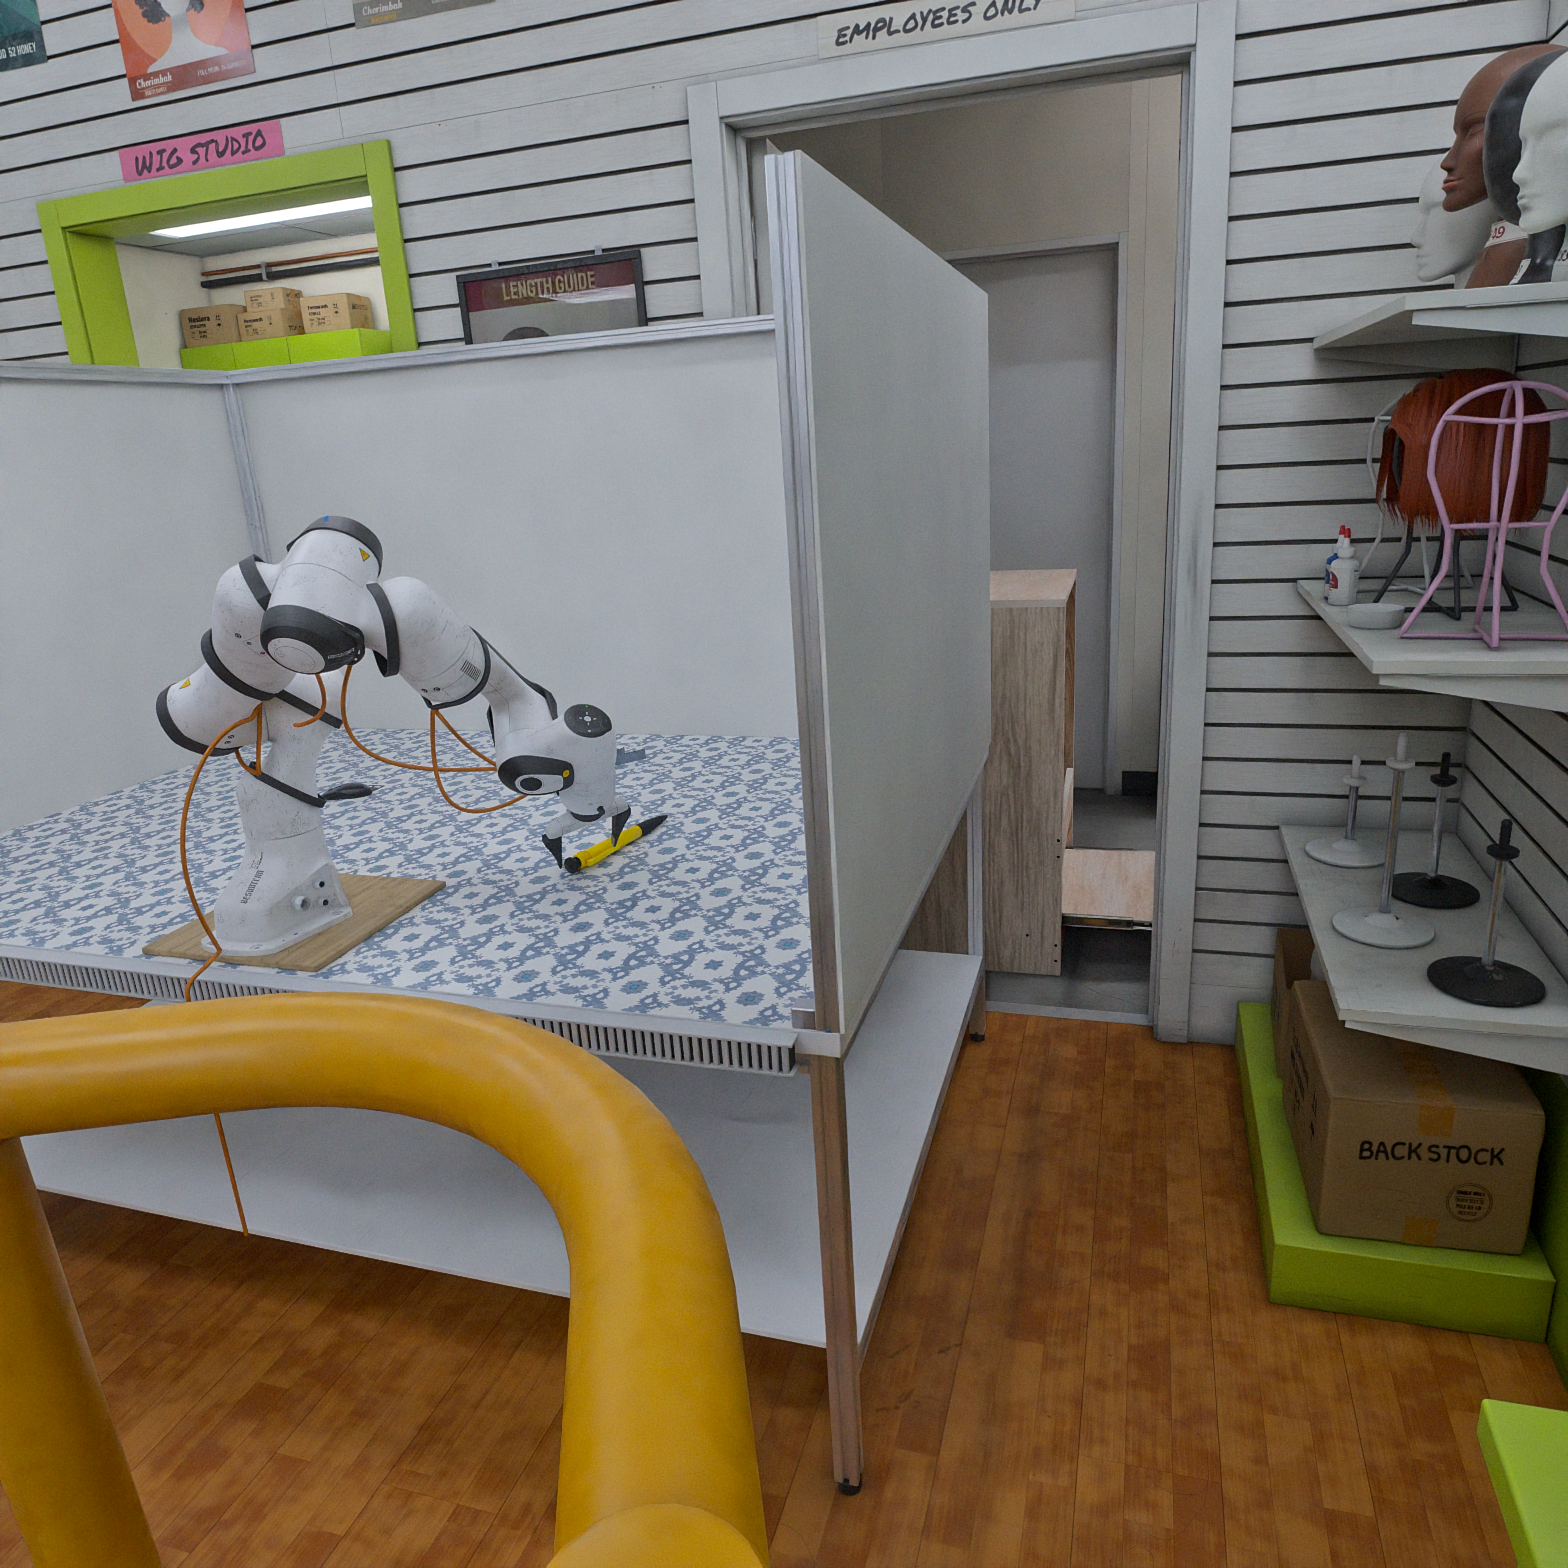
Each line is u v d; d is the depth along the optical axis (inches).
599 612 105.22
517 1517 60.14
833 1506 59.69
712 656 103.06
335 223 241.65
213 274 266.82
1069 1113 92.86
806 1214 69.17
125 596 99.60
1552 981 65.85
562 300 99.09
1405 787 90.41
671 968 58.68
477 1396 68.24
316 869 65.71
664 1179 22.21
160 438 102.53
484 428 103.16
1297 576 88.16
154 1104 29.55
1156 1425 63.27
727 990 55.92
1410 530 69.68
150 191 107.71
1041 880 113.72
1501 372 65.55
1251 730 92.70
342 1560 58.24
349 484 109.31
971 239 154.25
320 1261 80.83
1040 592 109.88
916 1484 60.66
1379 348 81.17
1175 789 95.49
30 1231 31.48
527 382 100.53
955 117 150.30
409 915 67.75
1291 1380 65.60
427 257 101.86
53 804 93.57
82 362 116.07
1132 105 143.77
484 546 106.83
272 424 109.94
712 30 88.95
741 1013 53.57
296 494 111.51
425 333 104.15
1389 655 59.32
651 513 100.68
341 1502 61.60
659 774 93.95
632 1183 22.03
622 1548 13.48
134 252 249.85
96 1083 29.15
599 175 95.54
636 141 93.29
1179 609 91.04
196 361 262.09
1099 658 168.30
